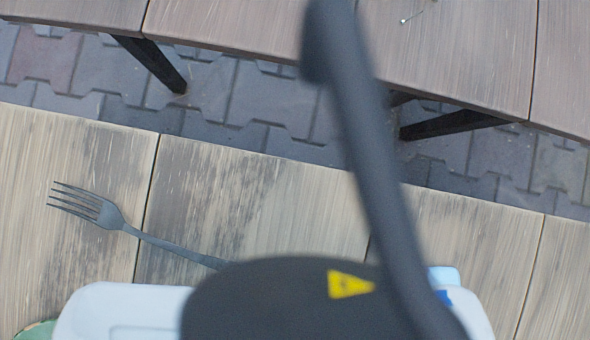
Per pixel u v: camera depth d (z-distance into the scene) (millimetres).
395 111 1142
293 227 378
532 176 1160
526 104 398
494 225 386
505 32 397
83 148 371
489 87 396
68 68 1106
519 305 388
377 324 89
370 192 64
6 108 367
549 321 389
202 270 375
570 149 1167
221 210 376
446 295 221
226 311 88
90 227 371
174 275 374
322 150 1134
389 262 66
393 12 392
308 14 62
